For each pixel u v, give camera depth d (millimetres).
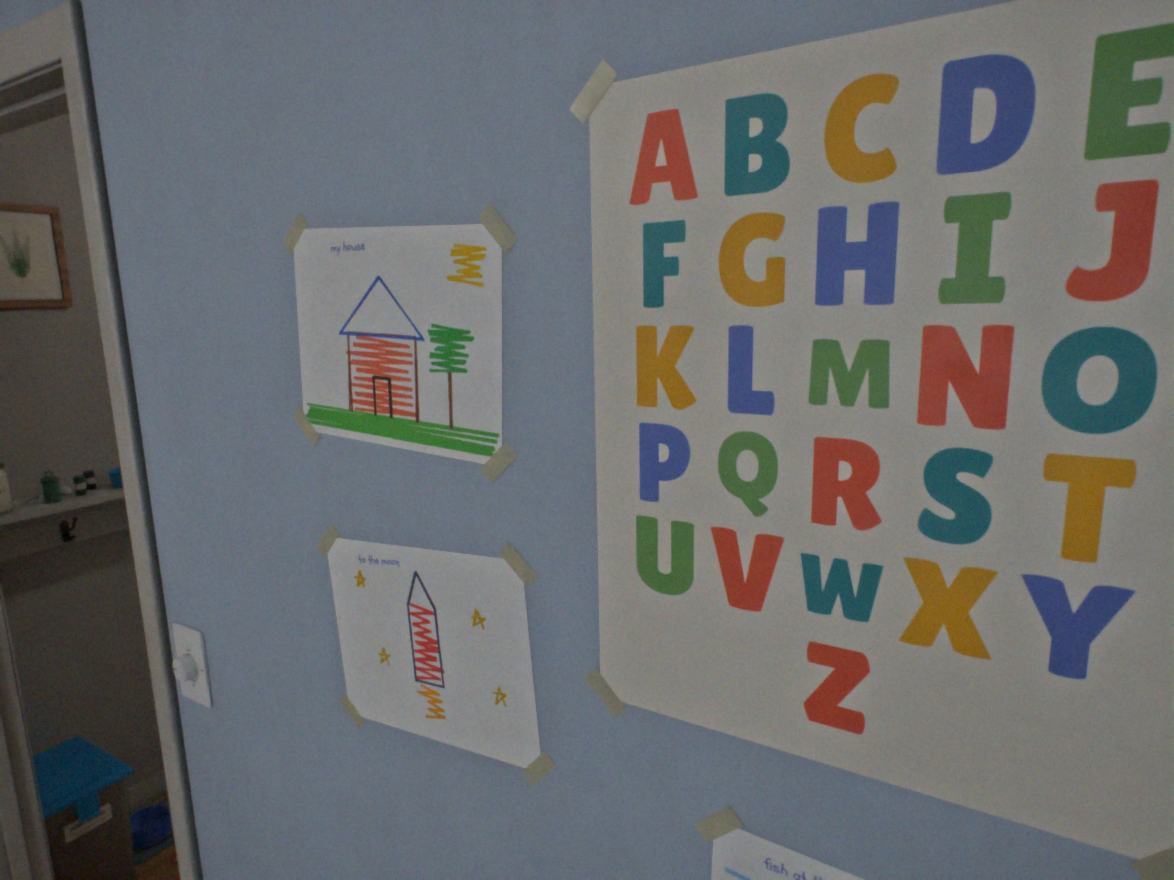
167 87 843
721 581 575
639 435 591
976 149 436
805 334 508
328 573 840
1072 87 407
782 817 583
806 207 493
